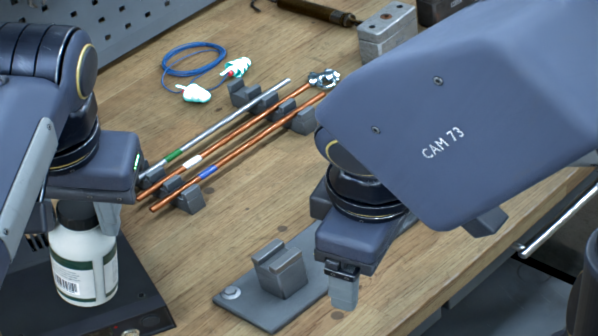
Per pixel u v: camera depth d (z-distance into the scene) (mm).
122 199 775
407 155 355
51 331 1142
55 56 640
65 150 725
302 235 1263
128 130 1472
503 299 1996
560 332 908
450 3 1544
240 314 1183
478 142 328
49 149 623
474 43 307
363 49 1488
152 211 1300
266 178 1364
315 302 1193
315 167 1368
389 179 372
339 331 1160
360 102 354
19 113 606
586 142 301
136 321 1161
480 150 329
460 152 336
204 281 1241
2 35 648
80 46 655
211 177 1377
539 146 313
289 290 1183
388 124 351
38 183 609
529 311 1965
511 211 1267
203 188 1363
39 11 1422
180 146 1432
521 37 301
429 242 1245
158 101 1514
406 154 355
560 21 307
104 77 1575
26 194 588
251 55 1572
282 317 1171
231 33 1622
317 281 1205
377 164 371
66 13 1459
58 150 708
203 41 1615
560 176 1302
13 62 640
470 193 345
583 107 298
